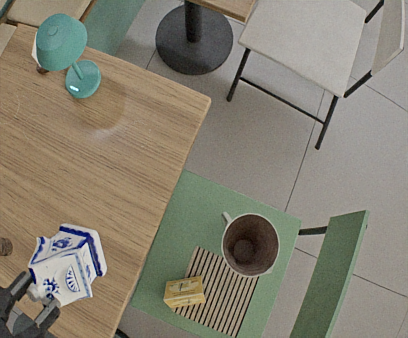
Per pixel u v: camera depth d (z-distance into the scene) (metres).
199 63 1.618
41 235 0.755
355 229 0.694
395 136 1.560
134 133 0.799
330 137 1.561
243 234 0.980
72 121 0.808
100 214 0.764
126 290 0.731
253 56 1.645
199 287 0.909
